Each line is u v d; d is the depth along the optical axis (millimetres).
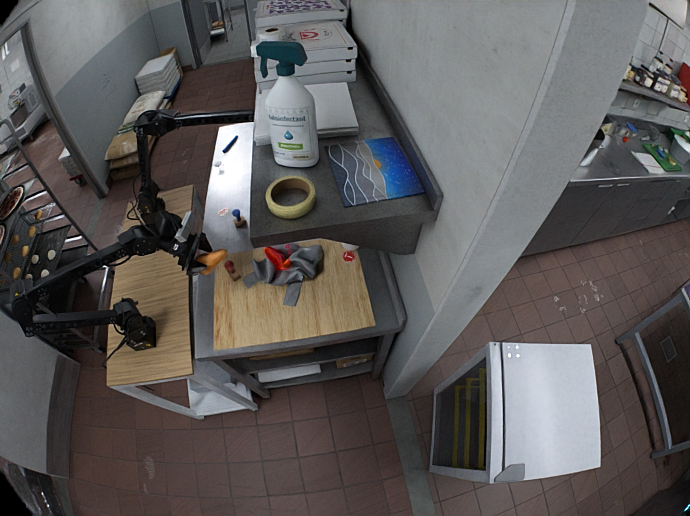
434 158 593
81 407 1476
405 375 1214
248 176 1410
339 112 760
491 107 374
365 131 756
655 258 2309
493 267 570
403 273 955
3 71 2411
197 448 1467
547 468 765
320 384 1743
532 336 1914
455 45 417
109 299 1968
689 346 1755
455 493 1375
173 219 752
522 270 2215
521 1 253
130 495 1212
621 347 1827
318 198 621
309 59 825
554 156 352
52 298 1471
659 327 1894
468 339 1913
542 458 788
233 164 1461
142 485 1271
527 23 259
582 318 1980
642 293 2089
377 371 1545
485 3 313
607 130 1708
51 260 1385
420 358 1022
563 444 806
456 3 375
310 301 1062
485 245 495
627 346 1828
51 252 1376
